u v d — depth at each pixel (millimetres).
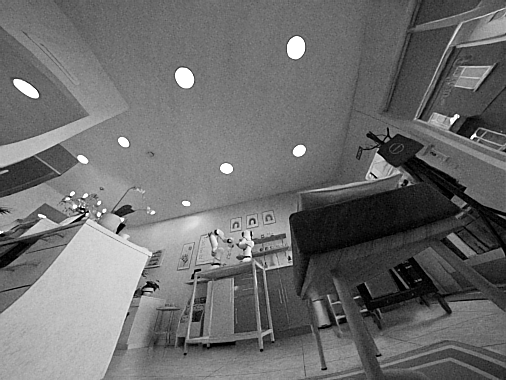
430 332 613
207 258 3003
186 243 3402
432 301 1317
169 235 3690
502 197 921
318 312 1833
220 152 2872
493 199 973
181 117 2288
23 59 1178
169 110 2178
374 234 245
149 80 1840
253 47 1783
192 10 1413
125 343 1578
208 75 1940
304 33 1729
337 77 2170
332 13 1588
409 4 1153
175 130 2421
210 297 1943
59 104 1500
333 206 305
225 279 2195
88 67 1398
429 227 243
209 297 2036
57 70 1097
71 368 454
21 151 836
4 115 1454
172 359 1060
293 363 712
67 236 601
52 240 604
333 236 257
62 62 1136
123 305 725
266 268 2191
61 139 1096
